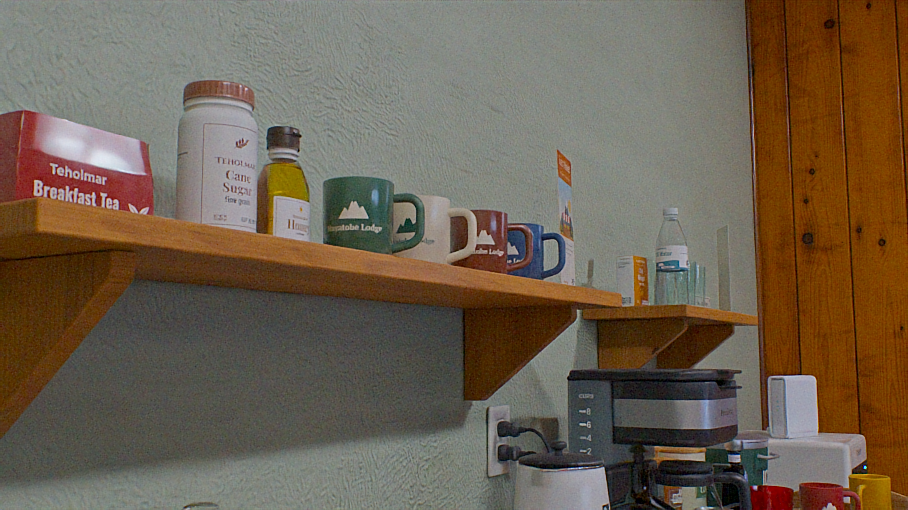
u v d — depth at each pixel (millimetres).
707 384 1433
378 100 1274
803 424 2337
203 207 799
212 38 1009
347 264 838
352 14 1235
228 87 819
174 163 951
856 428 2960
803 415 2340
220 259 723
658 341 1828
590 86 1954
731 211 2923
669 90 2433
